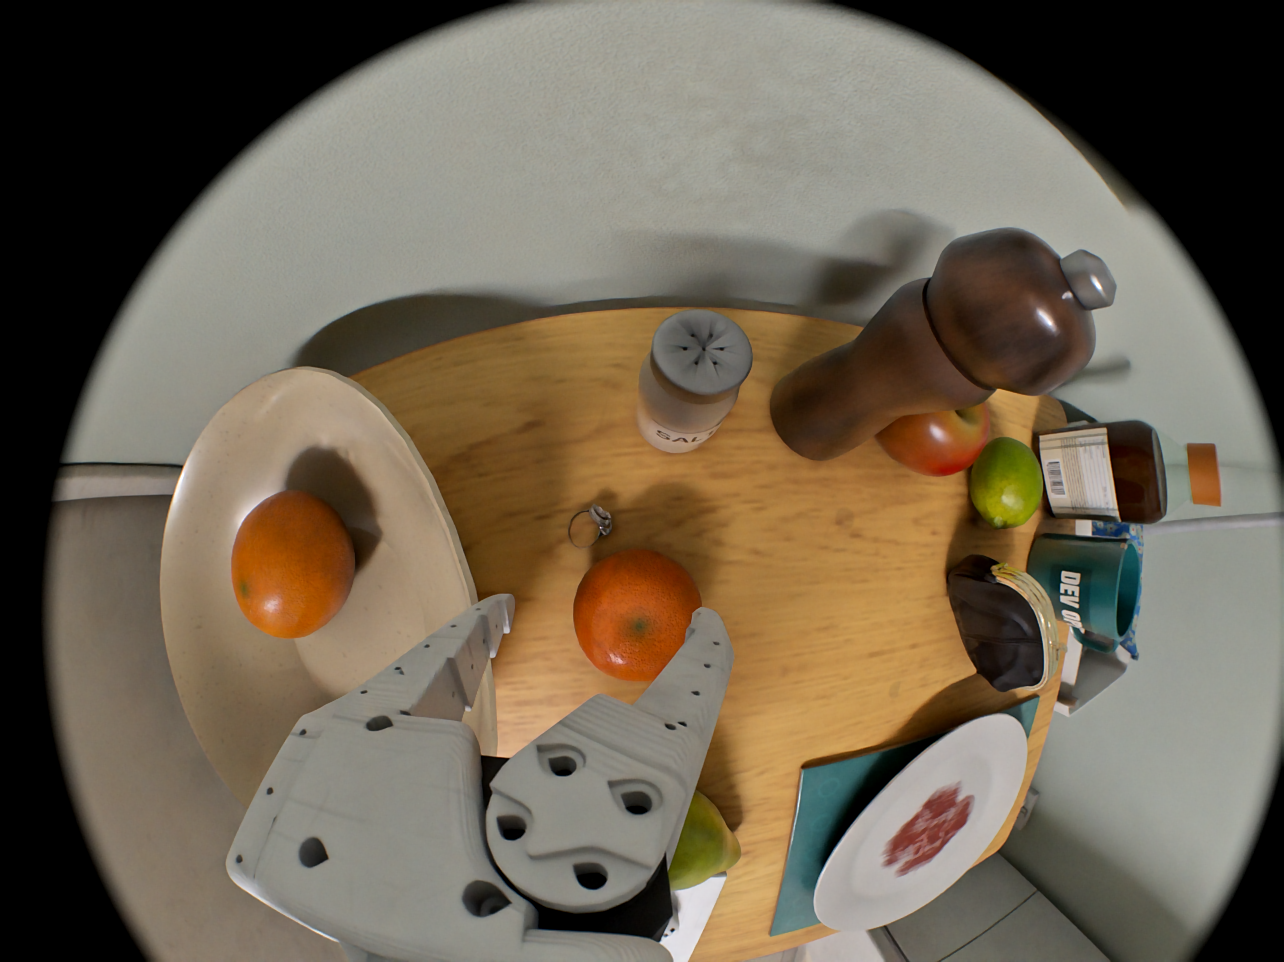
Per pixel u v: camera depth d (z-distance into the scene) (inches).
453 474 6.94
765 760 9.11
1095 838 17.71
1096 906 13.66
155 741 4.36
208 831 5.95
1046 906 19.75
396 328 6.03
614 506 7.51
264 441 4.16
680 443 6.53
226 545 4.72
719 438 7.46
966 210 2.72
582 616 6.32
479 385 6.61
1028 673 6.90
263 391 3.19
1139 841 11.63
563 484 7.30
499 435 6.91
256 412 3.48
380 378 6.15
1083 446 6.14
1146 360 3.35
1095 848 17.23
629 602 6.14
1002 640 7.19
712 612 4.22
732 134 2.41
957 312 2.26
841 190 3.35
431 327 6.60
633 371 6.97
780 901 10.31
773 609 8.33
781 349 7.16
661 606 6.22
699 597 6.71
